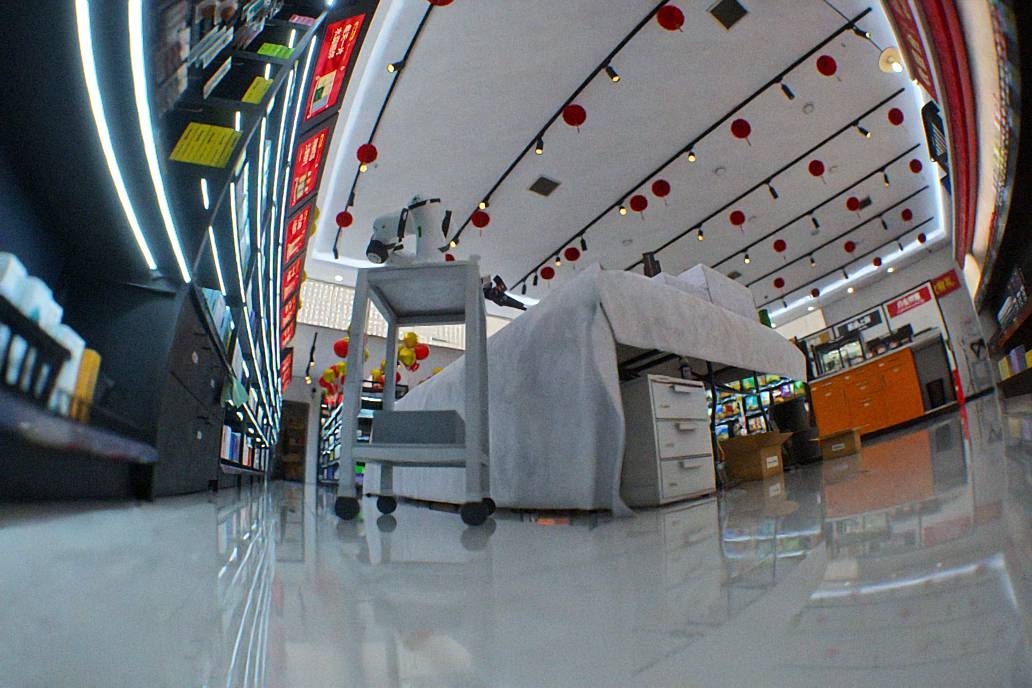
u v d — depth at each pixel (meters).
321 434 8.912
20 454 0.189
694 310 1.417
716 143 4.190
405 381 9.889
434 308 1.490
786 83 3.123
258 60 1.042
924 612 0.072
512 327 1.632
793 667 0.094
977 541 0.090
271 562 0.349
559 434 1.213
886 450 1.023
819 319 8.356
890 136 3.295
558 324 1.312
